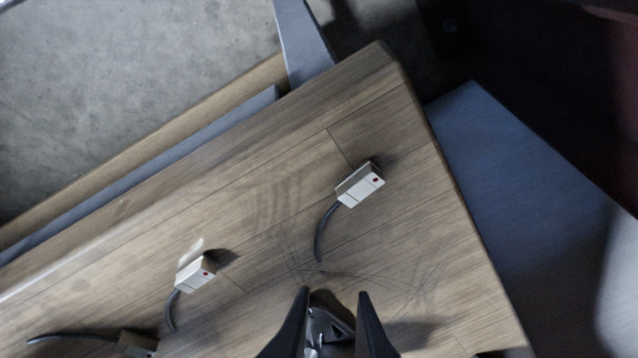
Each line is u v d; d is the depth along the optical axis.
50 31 0.990
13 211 1.278
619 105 0.666
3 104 1.077
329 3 1.052
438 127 1.172
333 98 0.203
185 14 1.015
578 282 0.699
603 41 0.618
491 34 1.028
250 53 1.097
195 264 0.245
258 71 0.936
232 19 1.039
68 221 0.391
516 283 0.751
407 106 0.210
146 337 0.284
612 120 0.709
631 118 0.653
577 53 0.702
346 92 0.201
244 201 0.230
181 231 0.237
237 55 1.095
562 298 0.694
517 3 0.812
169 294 0.267
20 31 0.980
